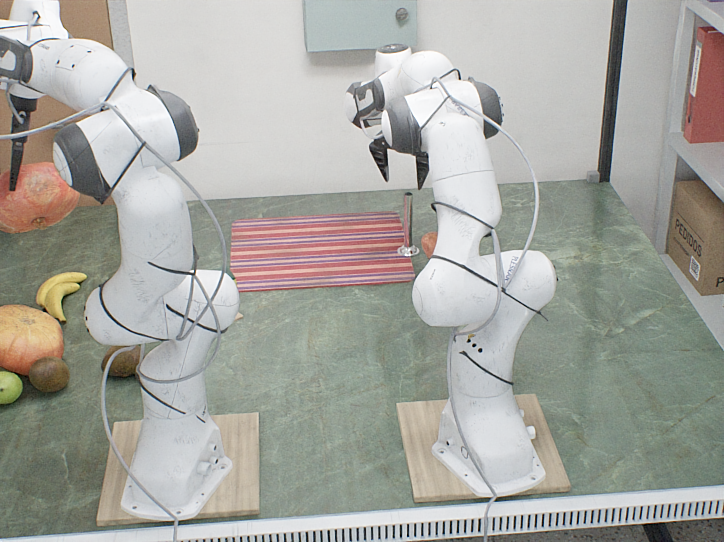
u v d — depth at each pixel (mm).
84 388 2242
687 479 1963
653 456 2020
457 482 1944
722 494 1930
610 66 2898
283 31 2993
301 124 3130
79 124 1594
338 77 3075
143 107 1616
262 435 2096
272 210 2948
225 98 3066
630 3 3070
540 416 2108
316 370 2284
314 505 1921
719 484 1949
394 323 2439
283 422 2130
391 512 1906
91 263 2707
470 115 1931
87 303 1801
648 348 2333
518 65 3121
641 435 2075
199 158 3144
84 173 1575
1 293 2587
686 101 3237
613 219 2864
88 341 2397
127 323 1772
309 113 3117
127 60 2975
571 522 1922
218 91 3054
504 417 1939
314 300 2532
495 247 1829
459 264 1818
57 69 1658
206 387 2238
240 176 3186
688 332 2384
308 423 2126
